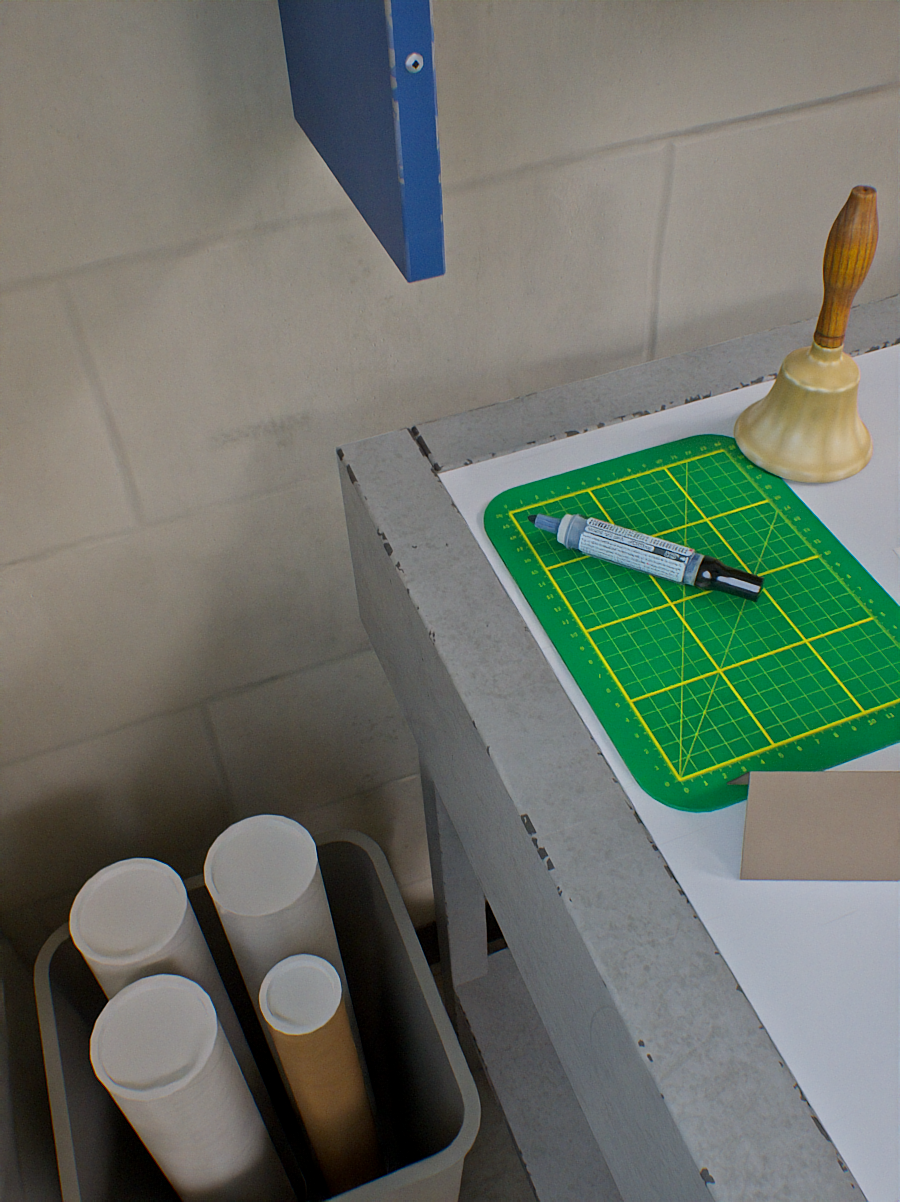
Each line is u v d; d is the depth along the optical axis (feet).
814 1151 1.357
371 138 1.713
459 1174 2.950
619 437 2.324
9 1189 2.828
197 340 2.433
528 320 2.720
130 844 3.492
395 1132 4.258
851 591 1.986
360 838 3.275
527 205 2.510
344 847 3.295
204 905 3.249
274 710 3.322
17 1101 3.139
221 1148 2.627
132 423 2.510
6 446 2.434
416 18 1.493
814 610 1.959
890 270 3.050
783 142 2.648
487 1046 3.698
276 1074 3.990
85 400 2.430
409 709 2.395
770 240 2.829
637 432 2.333
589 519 2.044
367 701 3.451
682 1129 1.382
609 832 1.673
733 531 2.104
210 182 2.216
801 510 2.136
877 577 2.020
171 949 2.598
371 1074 4.212
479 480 2.248
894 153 2.790
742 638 1.921
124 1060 2.401
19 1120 3.101
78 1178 2.672
